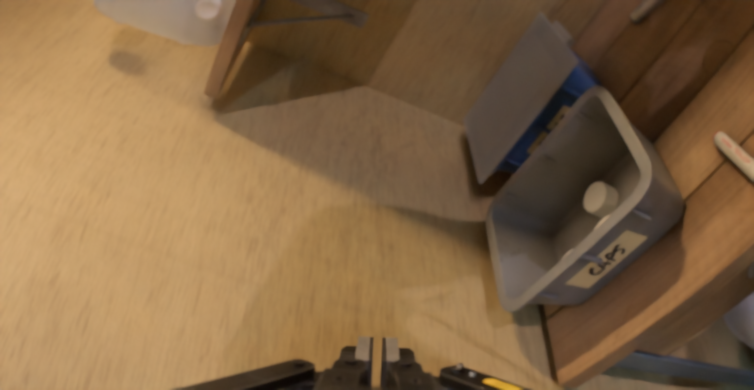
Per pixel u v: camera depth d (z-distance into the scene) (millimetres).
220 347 477
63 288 428
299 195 673
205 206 587
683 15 594
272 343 508
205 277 523
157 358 435
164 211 553
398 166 817
